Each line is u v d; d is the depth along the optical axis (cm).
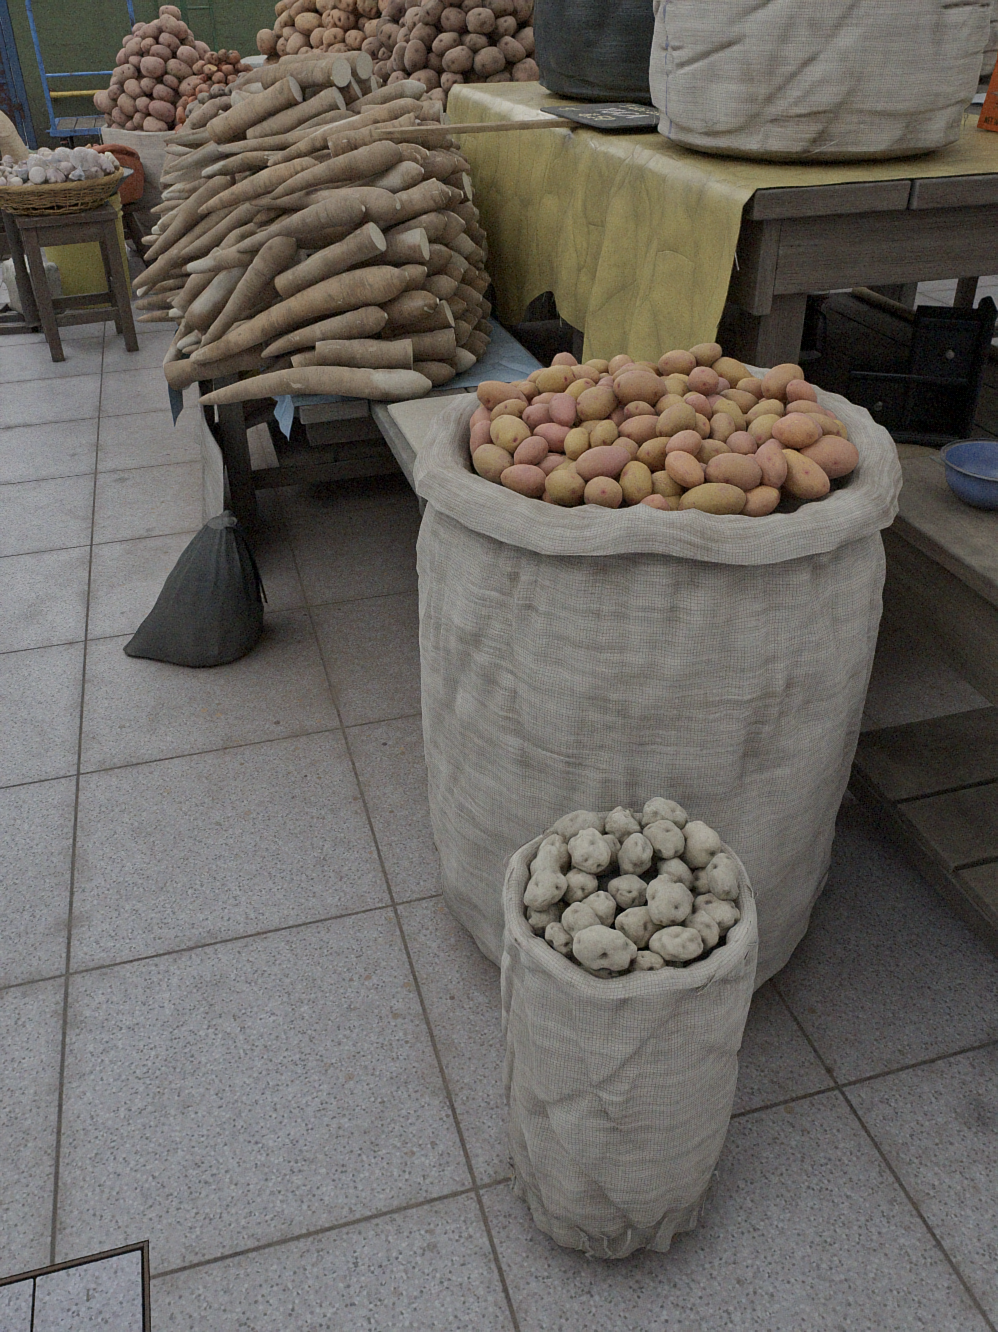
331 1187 107.2
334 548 224.8
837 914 136.7
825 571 95.0
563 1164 91.8
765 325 131.7
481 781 109.5
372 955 132.3
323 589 210.1
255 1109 114.7
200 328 183.4
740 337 136.8
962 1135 110.6
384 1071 118.4
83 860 147.3
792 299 130.9
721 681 94.2
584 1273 99.7
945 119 130.2
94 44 719.7
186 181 204.9
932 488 124.4
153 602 207.0
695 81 131.4
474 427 104.3
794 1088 115.7
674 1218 96.9
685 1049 83.1
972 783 136.4
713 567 89.6
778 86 125.3
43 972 130.8
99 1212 105.3
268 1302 97.9
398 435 155.3
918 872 142.6
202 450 220.7
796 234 124.4
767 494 92.4
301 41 391.0
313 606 204.6
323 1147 110.8
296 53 392.2
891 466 102.0
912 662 185.0
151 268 198.8
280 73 195.1
